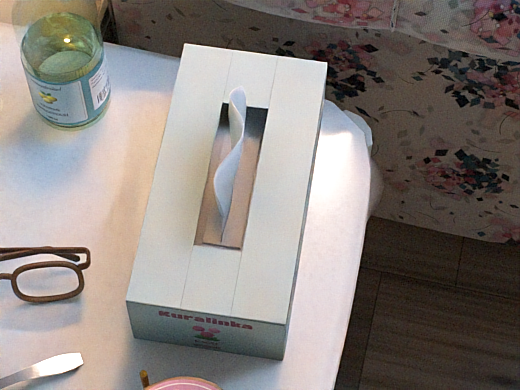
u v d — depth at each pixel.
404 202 1.373
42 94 0.948
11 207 0.959
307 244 0.945
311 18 0.985
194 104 0.924
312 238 0.947
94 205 0.960
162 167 0.897
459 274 1.509
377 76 1.171
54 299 0.916
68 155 0.982
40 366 0.883
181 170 0.896
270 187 0.890
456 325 1.476
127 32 1.208
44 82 0.930
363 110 1.230
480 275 1.508
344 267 0.936
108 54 1.031
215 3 1.126
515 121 1.184
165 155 0.902
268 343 0.871
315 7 0.966
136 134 0.992
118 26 1.212
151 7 1.158
